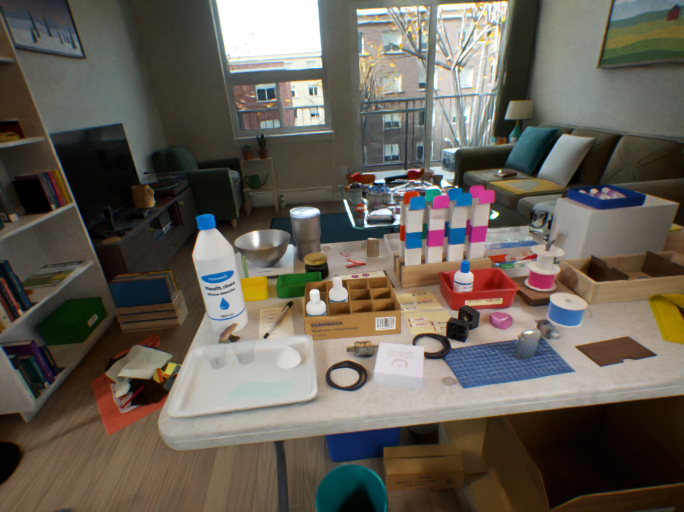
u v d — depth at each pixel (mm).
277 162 4211
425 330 778
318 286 889
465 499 1162
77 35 2533
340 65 3829
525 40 3764
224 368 708
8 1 1960
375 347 715
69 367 1777
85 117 2586
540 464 1229
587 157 2771
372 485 1023
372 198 2760
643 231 936
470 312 762
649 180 2288
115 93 3028
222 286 763
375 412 593
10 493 1280
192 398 641
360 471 1030
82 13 2668
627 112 2787
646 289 817
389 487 1192
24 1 2076
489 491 1170
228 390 653
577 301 763
